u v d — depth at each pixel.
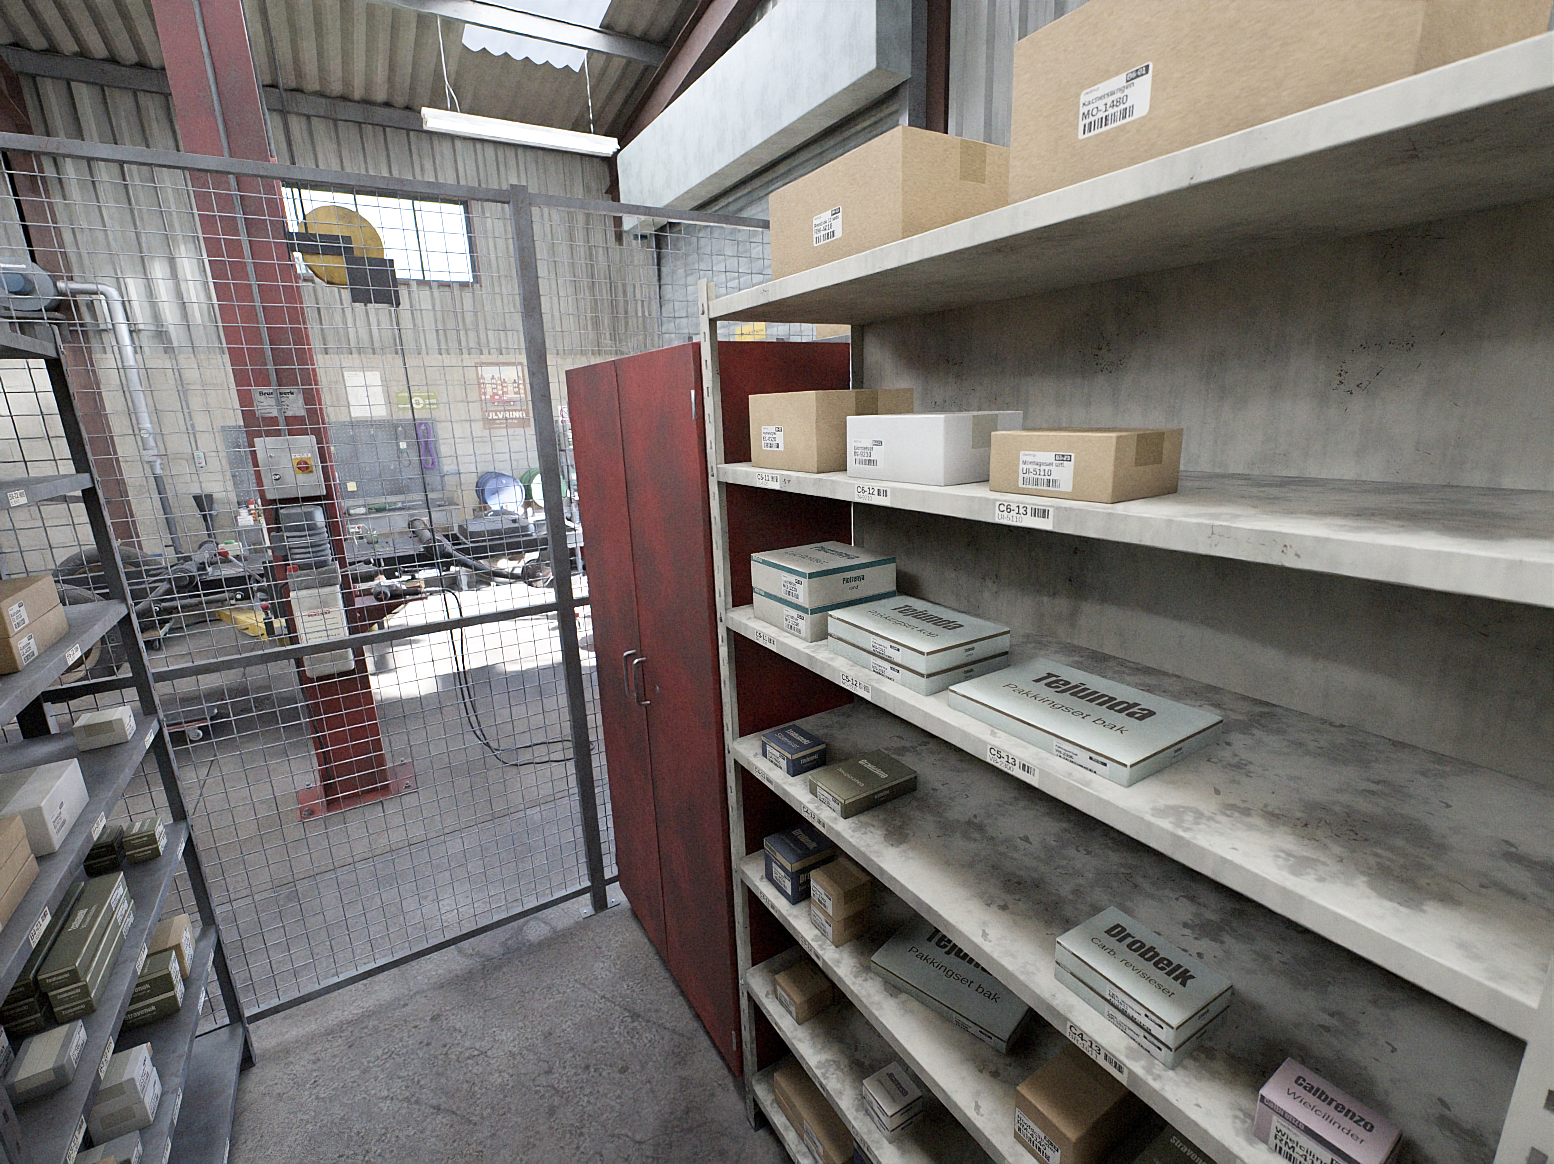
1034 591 1.237
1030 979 0.877
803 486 1.119
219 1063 1.860
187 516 6.374
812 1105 1.604
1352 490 0.737
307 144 6.340
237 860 2.942
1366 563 0.509
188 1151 1.637
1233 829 0.670
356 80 6.122
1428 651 0.787
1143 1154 0.841
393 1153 1.742
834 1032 1.513
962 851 1.130
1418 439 0.766
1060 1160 0.913
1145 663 1.080
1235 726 0.872
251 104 2.712
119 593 1.679
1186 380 0.962
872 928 1.383
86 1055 1.147
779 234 1.120
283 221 2.852
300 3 5.193
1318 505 0.655
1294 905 0.589
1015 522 0.772
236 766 3.755
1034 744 0.841
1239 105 0.556
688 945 1.981
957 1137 1.288
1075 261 0.874
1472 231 0.705
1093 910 0.990
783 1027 1.530
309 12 5.327
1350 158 0.514
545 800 3.306
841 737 1.530
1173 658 1.041
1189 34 0.578
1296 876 0.602
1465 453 0.736
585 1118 1.810
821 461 1.133
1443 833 0.651
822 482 1.073
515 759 3.711
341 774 3.326
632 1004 2.151
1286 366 0.860
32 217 5.528
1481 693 0.755
